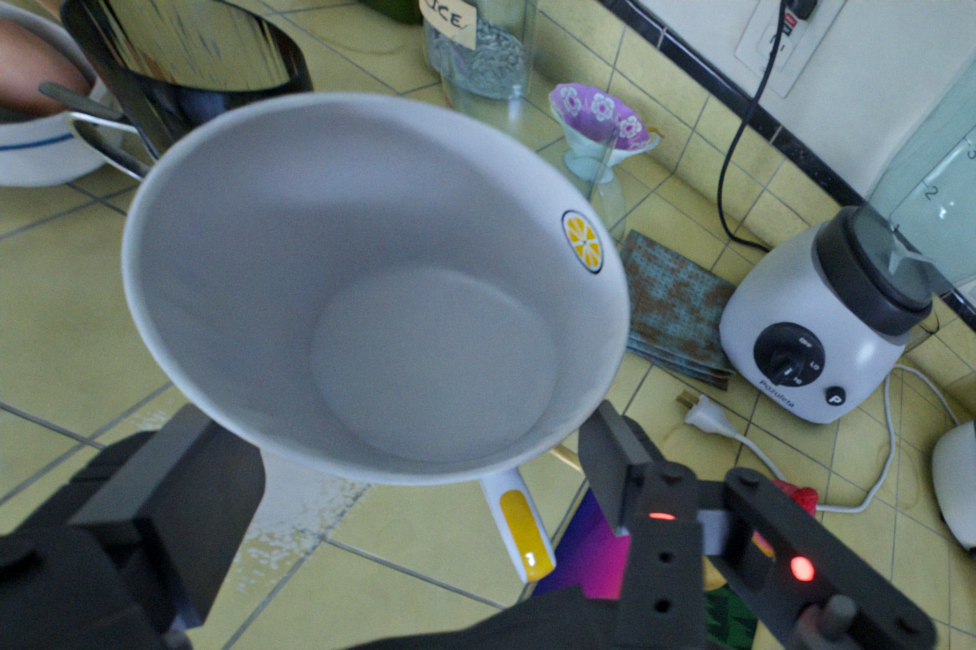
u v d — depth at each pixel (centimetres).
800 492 29.1
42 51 13.7
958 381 64.7
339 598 17.3
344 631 17.0
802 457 40.6
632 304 34.6
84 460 13.7
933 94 36.6
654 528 6.3
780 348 34.3
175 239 5.1
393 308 11.9
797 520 8.6
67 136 14.0
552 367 15.2
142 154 18.3
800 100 39.7
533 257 12.0
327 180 7.4
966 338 57.6
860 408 49.9
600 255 10.0
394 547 19.5
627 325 9.7
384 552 19.1
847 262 30.8
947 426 61.8
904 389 58.4
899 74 35.9
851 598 6.9
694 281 40.3
